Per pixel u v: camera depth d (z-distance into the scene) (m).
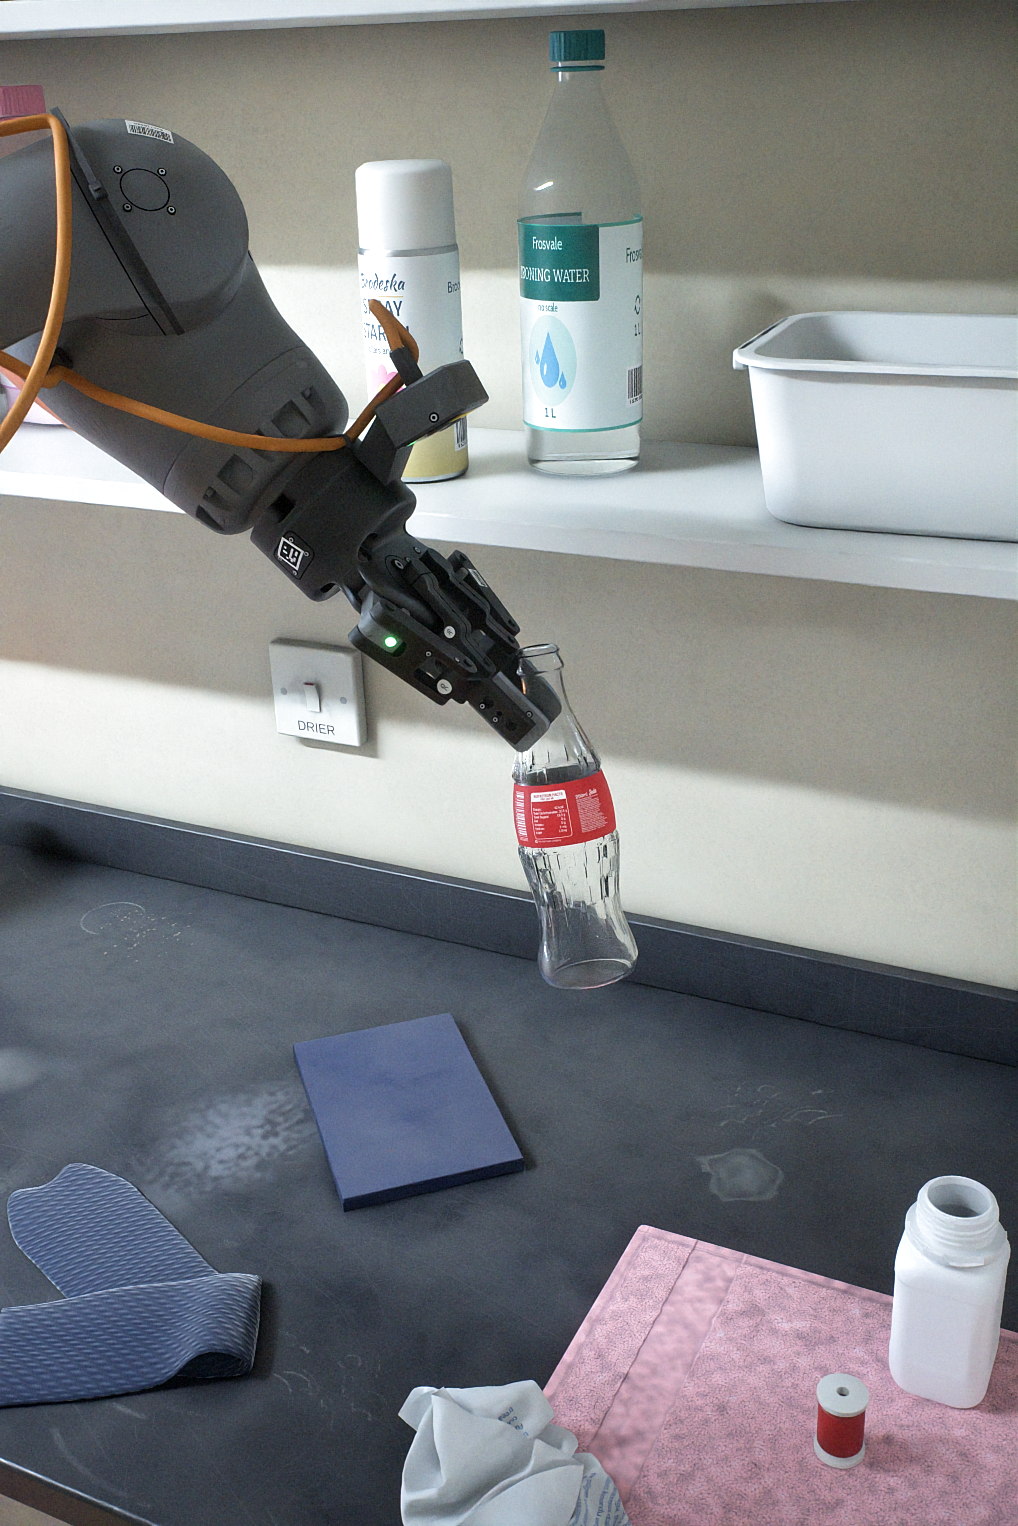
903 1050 1.228
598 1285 1.007
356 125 1.155
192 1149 1.147
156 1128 1.171
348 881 1.425
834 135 1.014
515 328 1.162
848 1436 0.857
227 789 1.467
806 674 1.168
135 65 1.215
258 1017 1.302
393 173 0.974
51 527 1.436
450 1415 0.846
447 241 1.004
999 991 1.191
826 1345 0.949
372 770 1.383
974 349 0.992
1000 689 1.109
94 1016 1.312
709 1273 1.007
